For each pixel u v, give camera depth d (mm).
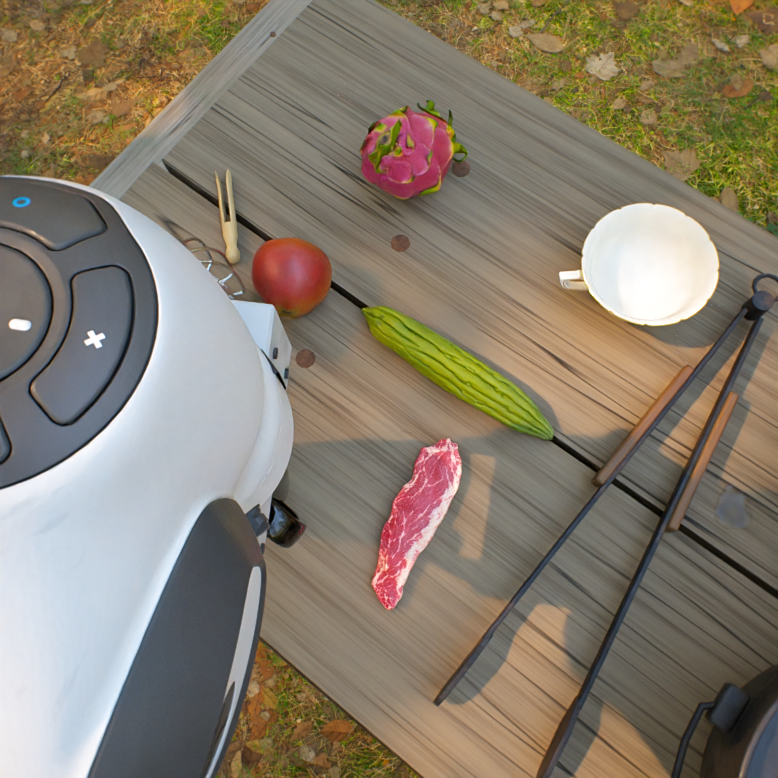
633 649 557
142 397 140
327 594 581
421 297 650
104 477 138
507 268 654
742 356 599
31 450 131
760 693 446
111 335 139
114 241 148
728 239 651
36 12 1758
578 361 625
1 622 142
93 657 154
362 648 568
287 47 735
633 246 638
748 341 603
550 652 560
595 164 679
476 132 696
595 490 593
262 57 733
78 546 144
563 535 564
